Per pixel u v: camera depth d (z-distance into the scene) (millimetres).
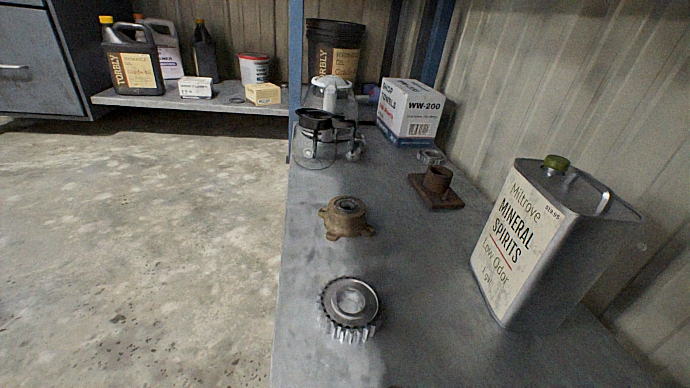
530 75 791
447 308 509
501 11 915
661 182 495
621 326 549
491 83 953
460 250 642
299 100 1190
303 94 1607
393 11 1651
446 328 476
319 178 846
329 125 828
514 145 837
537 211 420
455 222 730
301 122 823
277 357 410
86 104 1223
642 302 515
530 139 785
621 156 561
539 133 756
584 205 385
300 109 862
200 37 1535
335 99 936
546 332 483
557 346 469
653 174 510
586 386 420
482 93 997
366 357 423
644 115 523
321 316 441
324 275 544
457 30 1173
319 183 822
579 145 633
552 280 419
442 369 420
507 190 499
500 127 878
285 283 519
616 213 376
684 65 472
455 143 1164
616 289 563
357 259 587
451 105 1203
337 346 432
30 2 1014
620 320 545
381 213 730
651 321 507
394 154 1046
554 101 714
